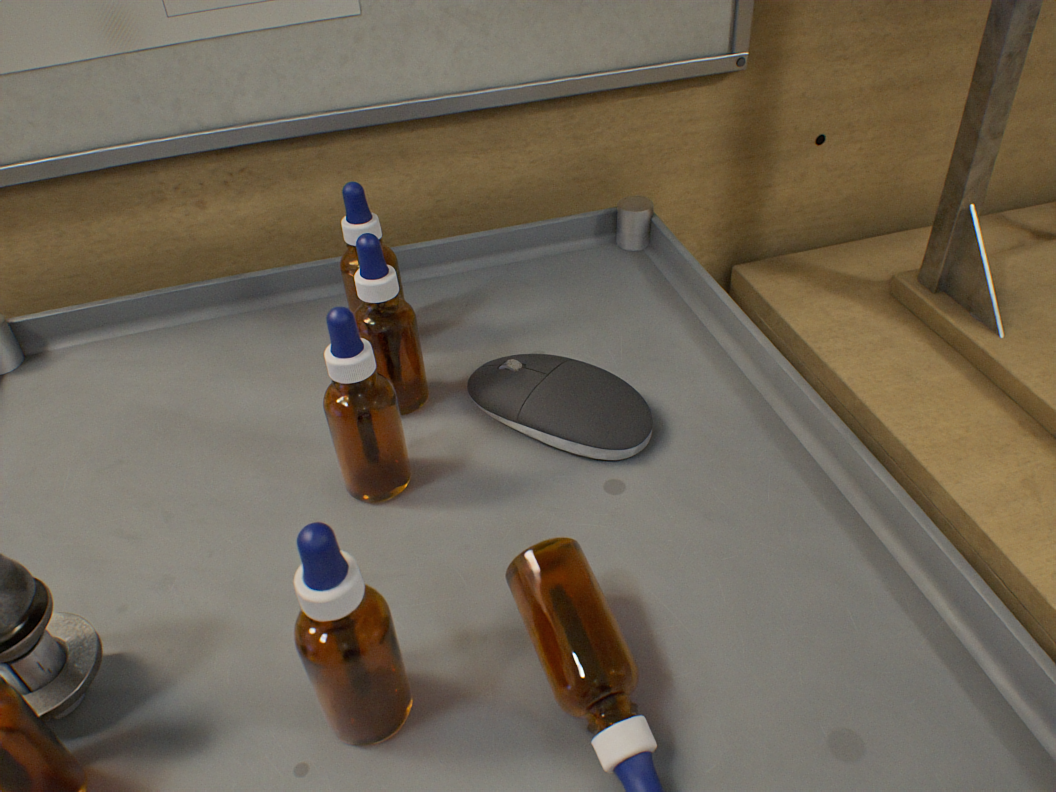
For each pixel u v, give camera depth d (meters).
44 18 0.426
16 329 0.499
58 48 0.437
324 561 0.250
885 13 0.582
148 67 0.457
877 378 0.547
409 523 0.385
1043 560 0.425
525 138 0.561
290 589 0.358
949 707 0.303
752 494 0.390
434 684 0.320
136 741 0.305
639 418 0.414
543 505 0.390
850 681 0.314
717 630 0.334
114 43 0.444
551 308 0.521
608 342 0.490
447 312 0.522
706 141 0.604
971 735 0.294
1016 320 0.561
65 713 0.311
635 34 0.529
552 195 0.593
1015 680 0.305
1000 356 0.531
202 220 0.530
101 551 0.379
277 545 0.378
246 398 0.462
